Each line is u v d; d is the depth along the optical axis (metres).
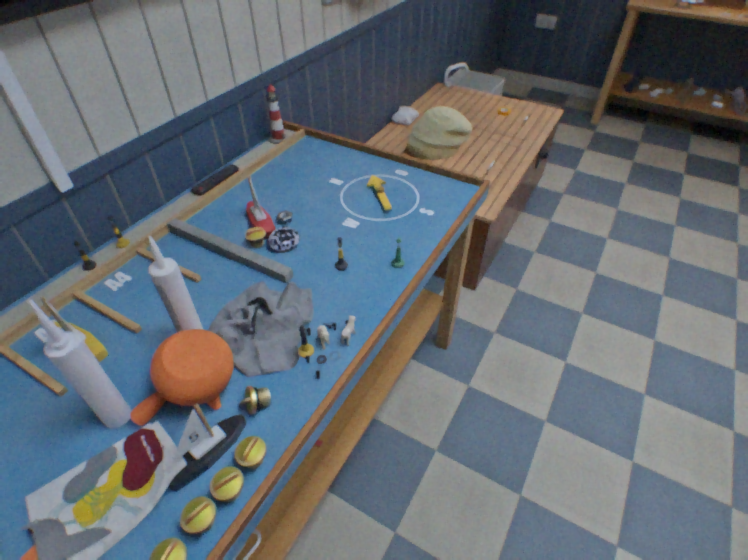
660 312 2.071
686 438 1.644
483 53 3.430
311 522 1.445
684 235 2.460
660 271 2.261
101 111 1.109
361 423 1.393
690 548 1.393
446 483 1.532
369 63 2.092
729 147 3.135
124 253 1.169
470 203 1.326
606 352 1.913
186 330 0.870
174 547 0.678
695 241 2.424
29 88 0.960
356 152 1.579
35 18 0.927
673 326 2.013
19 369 0.949
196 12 1.238
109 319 1.045
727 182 2.827
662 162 2.992
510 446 1.623
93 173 1.138
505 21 3.624
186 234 1.231
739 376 1.830
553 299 2.126
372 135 2.360
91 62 1.049
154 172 1.302
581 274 2.244
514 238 2.438
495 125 2.452
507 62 3.843
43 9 0.888
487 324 2.019
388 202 1.337
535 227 2.505
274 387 0.920
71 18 0.982
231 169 1.469
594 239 2.434
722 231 2.485
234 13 1.347
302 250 1.216
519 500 1.493
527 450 1.613
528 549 1.391
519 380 1.816
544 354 1.905
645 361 1.881
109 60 1.083
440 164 2.170
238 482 0.749
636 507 1.478
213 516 0.713
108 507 0.756
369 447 1.620
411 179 1.459
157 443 0.834
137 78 1.159
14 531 0.731
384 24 2.085
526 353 1.908
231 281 1.133
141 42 1.135
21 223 1.040
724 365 1.867
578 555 1.380
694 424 1.683
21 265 1.072
